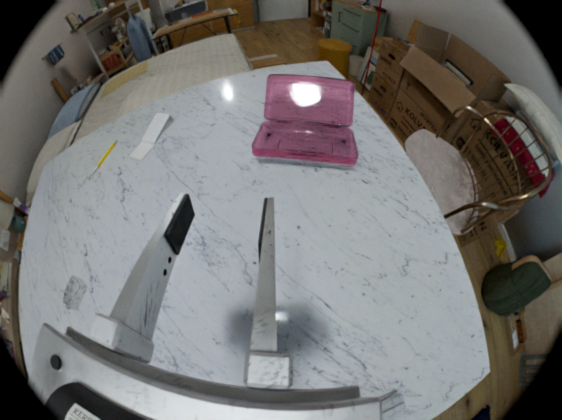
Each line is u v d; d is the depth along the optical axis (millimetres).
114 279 333
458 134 989
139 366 52
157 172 441
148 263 82
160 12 2411
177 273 339
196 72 1046
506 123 590
